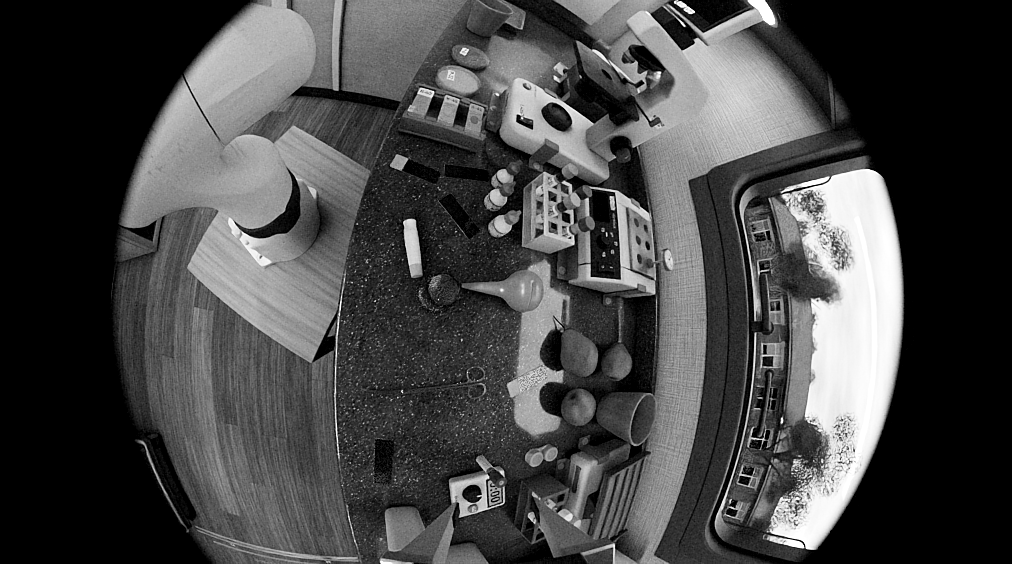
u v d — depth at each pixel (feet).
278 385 2.528
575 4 1.393
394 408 0.895
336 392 0.785
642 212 1.460
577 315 1.431
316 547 2.135
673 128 1.499
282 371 2.594
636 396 1.280
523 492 1.141
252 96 0.257
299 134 1.105
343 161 1.297
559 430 1.308
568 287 1.411
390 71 2.693
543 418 1.257
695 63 1.119
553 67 1.663
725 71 0.896
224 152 0.371
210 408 1.751
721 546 0.687
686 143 1.409
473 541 0.968
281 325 1.076
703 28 0.335
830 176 0.510
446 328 1.041
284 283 1.101
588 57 0.817
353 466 0.766
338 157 1.277
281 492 2.148
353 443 0.786
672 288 1.563
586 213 1.314
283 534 1.873
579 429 1.389
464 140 1.075
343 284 0.840
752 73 0.690
